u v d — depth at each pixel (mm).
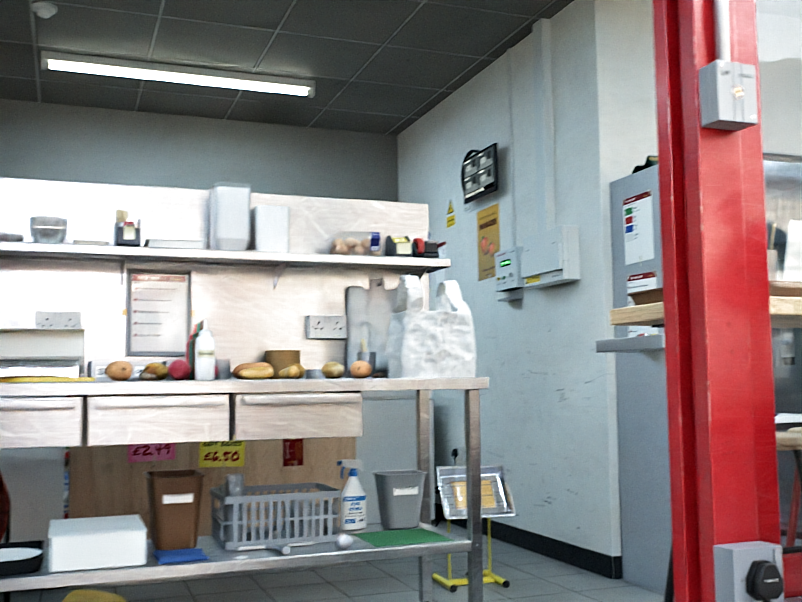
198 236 3289
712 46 1364
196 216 3293
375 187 6660
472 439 3061
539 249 4471
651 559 3826
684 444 1367
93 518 2941
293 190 6435
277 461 4312
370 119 6351
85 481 4000
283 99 5882
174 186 6138
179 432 2714
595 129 4217
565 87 4479
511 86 5014
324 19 4606
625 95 4256
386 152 6715
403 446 5620
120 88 5624
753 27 1422
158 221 3243
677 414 1375
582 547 4250
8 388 2539
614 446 4076
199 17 4561
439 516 5856
